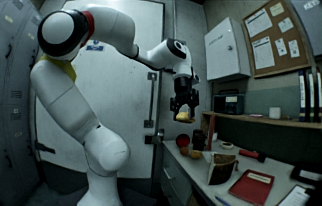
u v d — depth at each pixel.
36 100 0.645
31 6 0.401
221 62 0.737
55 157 0.633
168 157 0.654
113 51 0.808
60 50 0.161
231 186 0.241
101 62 0.786
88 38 0.249
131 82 0.814
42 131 0.633
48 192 0.491
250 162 0.371
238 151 0.536
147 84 0.834
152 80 0.784
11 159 0.287
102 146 0.231
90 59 0.771
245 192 0.183
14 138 0.393
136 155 0.773
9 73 0.381
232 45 0.614
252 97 0.571
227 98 0.682
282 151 0.267
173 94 0.957
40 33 0.123
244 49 0.604
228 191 0.228
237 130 0.660
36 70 0.163
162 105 0.932
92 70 0.769
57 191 0.575
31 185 0.382
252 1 0.453
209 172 0.355
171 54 0.412
